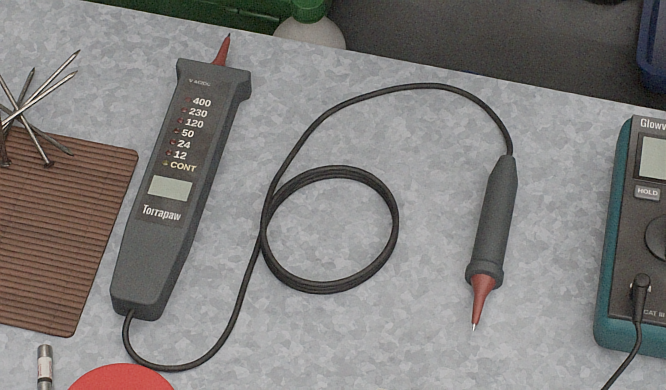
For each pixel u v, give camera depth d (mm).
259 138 1205
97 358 1102
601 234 1162
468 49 1625
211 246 1153
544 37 1635
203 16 1596
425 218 1168
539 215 1171
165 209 1138
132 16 1269
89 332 1113
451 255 1151
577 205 1176
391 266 1146
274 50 1251
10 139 1198
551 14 1651
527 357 1107
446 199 1177
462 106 1224
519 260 1150
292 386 1093
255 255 1144
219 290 1133
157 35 1258
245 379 1095
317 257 1149
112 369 990
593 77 1607
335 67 1243
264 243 1136
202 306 1126
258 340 1112
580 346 1112
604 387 1054
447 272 1143
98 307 1124
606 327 1083
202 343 1110
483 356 1107
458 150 1201
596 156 1200
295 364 1102
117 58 1245
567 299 1132
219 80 1202
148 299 1099
